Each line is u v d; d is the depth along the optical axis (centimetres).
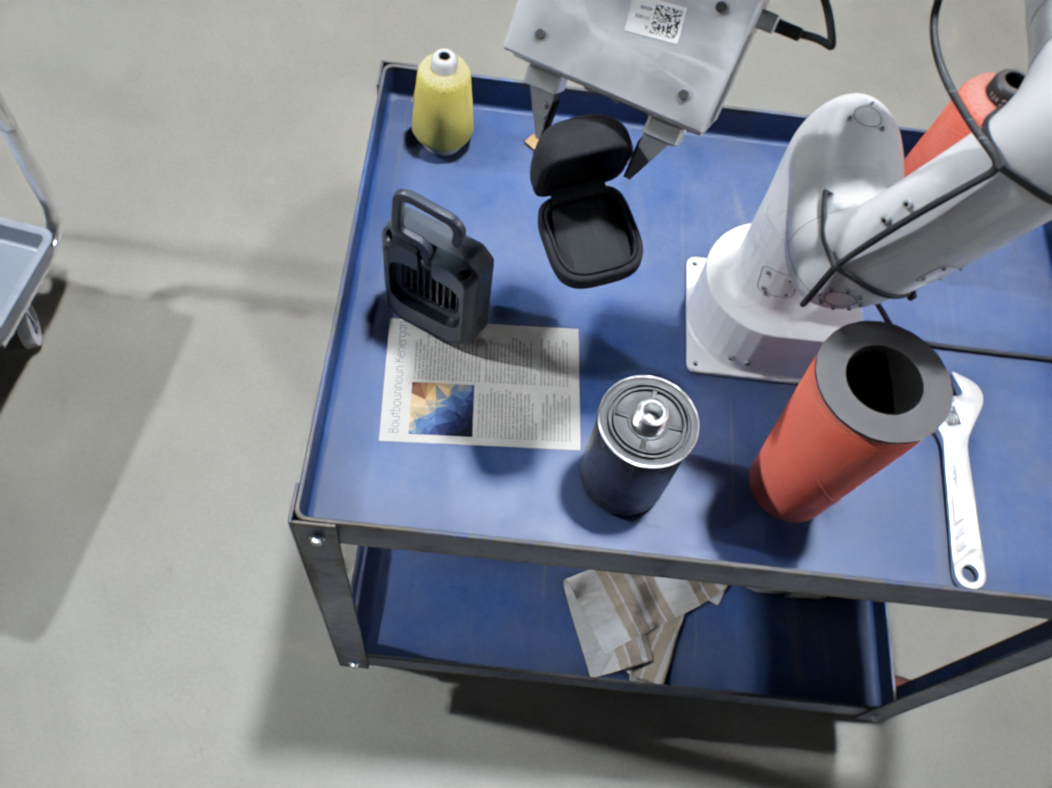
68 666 138.3
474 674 126.4
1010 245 101.9
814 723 143.3
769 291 83.6
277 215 177.0
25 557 144.9
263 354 163.7
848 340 67.8
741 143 105.3
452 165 100.6
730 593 134.0
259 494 152.3
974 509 86.4
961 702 146.5
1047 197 54.3
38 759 132.5
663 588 132.9
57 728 134.5
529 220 98.2
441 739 138.0
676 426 75.2
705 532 84.3
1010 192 54.8
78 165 178.4
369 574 131.0
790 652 131.0
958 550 84.8
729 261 88.1
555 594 131.9
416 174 99.7
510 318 92.7
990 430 91.4
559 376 90.2
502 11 205.7
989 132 53.9
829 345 67.5
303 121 187.5
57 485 150.4
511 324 92.4
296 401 160.2
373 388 88.0
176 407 158.0
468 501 83.8
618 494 79.5
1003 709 146.5
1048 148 52.1
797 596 133.2
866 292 65.3
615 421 75.2
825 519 85.8
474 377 89.4
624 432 74.9
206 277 169.7
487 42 201.3
